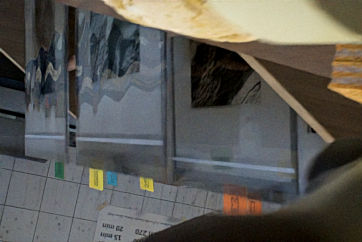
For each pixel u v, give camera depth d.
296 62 0.421
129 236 3.406
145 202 3.437
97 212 3.356
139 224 3.423
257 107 0.735
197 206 3.527
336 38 0.109
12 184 3.225
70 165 3.315
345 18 0.104
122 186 3.399
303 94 0.604
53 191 3.287
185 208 3.506
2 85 2.442
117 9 0.311
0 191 3.207
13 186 3.226
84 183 3.337
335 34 0.107
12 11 1.294
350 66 0.329
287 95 0.604
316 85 0.608
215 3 0.112
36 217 3.260
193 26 0.295
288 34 0.113
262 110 0.725
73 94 1.330
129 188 3.410
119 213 3.390
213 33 0.303
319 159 0.100
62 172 1.005
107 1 0.303
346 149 0.098
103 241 3.363
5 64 3.231
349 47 0.329
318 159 0.100
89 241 3.342
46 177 3.277
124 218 3.399
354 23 0.105
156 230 3.452
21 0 1.299
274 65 0.595
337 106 0.615
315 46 0.372
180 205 3.497
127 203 3.406
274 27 0.111
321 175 0.098
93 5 0.381
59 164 1.023
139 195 3.427
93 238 3.348
